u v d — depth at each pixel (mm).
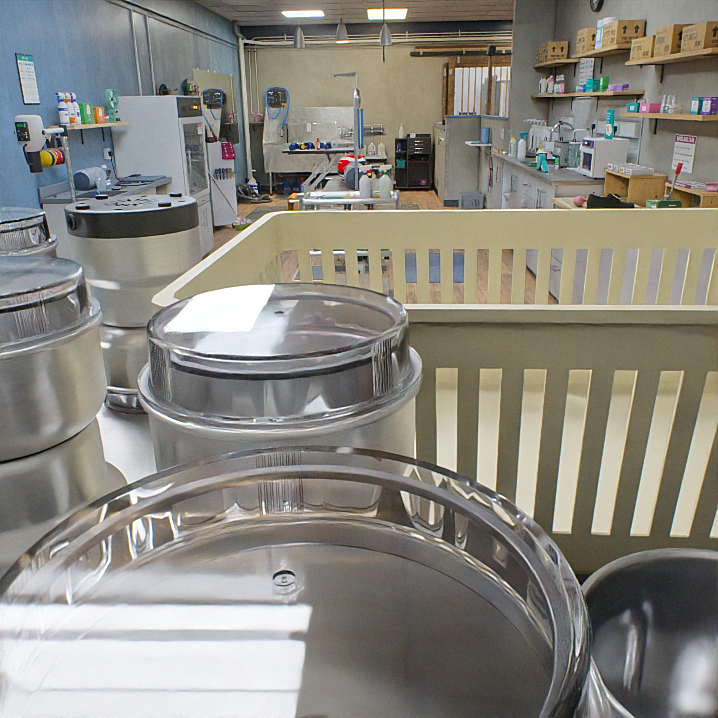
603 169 5013
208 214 6919
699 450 481
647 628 225
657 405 552
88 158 5547
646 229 550
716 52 3453
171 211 515
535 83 7510
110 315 537
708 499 332
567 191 5066
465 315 296
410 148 11761
